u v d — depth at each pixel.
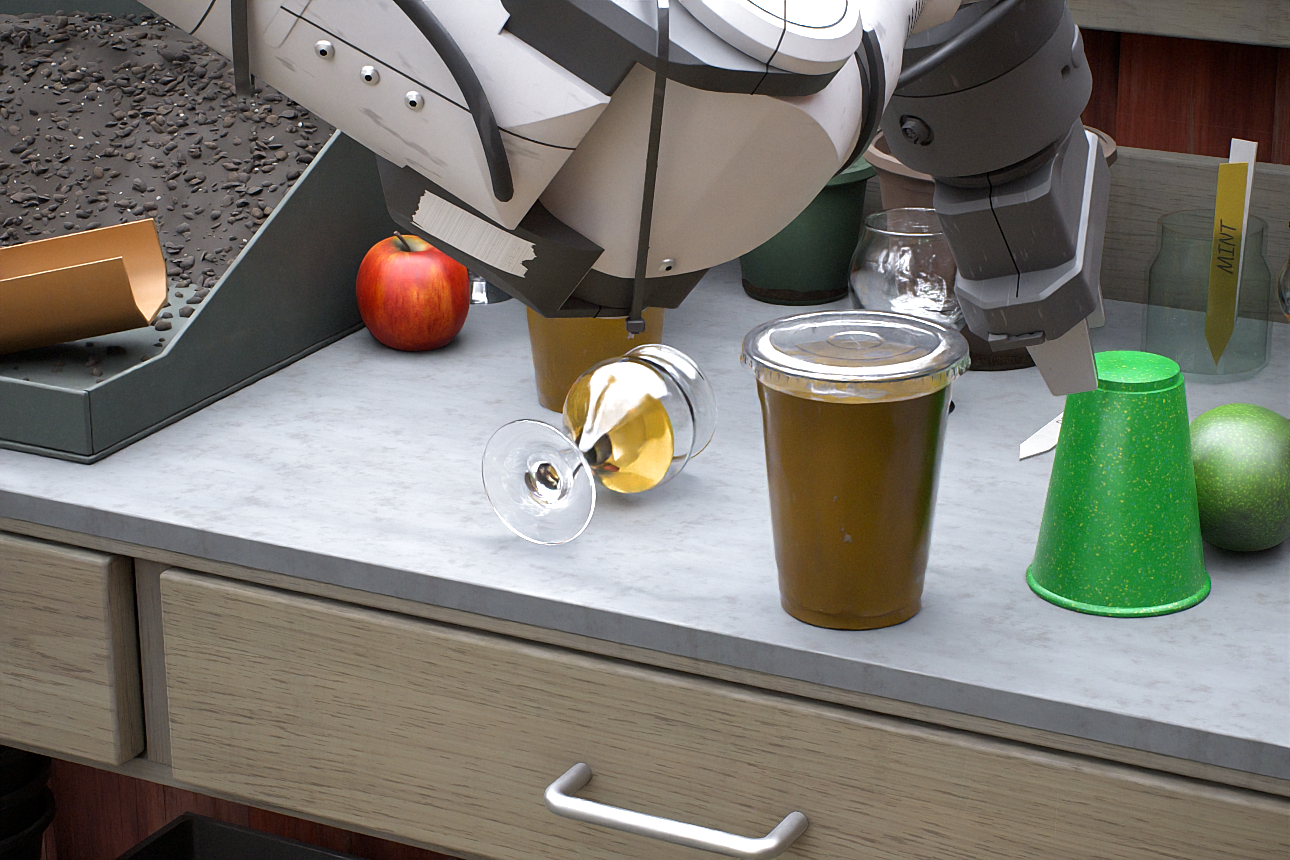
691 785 1.374
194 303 1.798
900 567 1.336
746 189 0.952
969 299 1.251
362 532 1.462
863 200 1.801
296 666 1.462
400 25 0.880
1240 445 1.390
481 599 1.401
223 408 1.635
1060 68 1.203
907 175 1.642
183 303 1.800
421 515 1.482
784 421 1.315
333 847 2.367
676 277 0.980
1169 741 1.256
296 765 1.482
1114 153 1.668
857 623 1.342
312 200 1.698
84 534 1.506
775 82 0.911
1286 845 1.242
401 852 2.329
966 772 1.303
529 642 1.403
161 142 1.903
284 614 1.456
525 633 1.396
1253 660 1.311
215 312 1.630
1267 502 1.385
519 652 1.397
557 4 0.880
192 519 1.480
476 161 0.900
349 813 1.475
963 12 1.174
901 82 1.094
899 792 1.322
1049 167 1.228
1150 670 1.302
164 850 2.218
